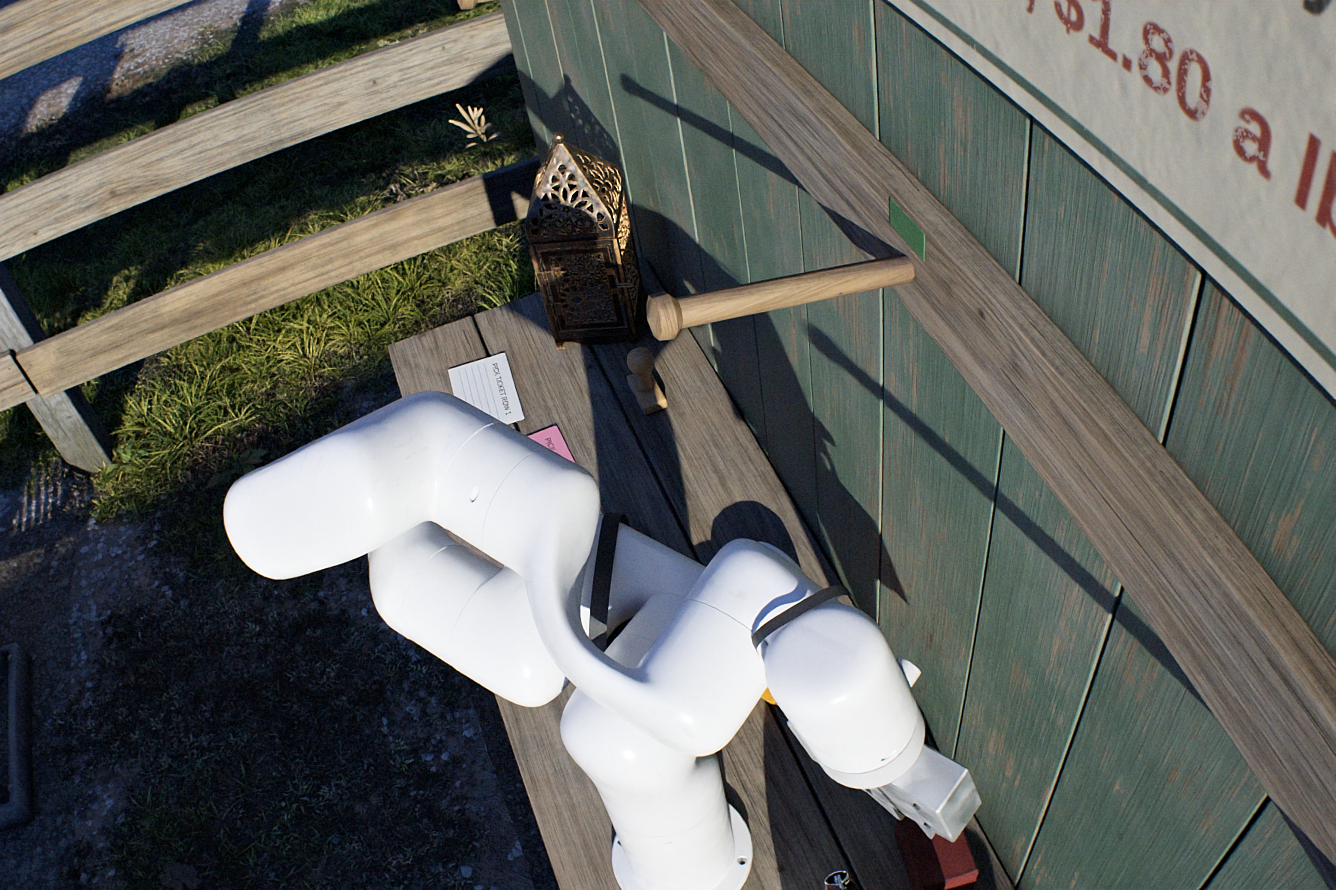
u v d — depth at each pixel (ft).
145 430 9.332
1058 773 2.524
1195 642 1.611
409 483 2.526
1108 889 2.399
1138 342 1.644
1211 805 1.828
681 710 2.229
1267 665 1.427
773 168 3.055
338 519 2.503
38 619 8.162
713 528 4.123
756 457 4.309
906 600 3.258
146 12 6.691
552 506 2.469
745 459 4.312
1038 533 2.236
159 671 7.648
